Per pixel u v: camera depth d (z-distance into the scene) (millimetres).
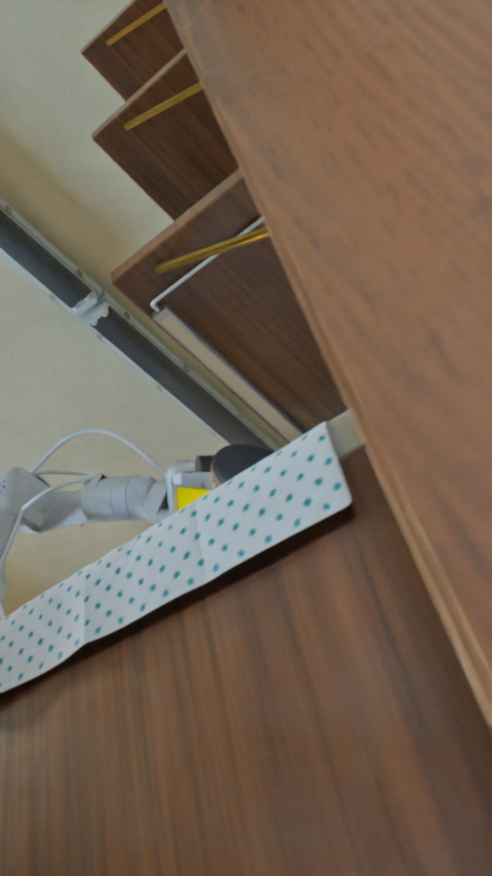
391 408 297
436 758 369
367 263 351
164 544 564
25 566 3862
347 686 419
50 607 620
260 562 507
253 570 508
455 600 239
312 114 455
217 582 523
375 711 401
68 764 525
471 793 350
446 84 383
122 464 3451
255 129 493
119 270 874
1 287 2910
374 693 407
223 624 500
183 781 457
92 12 2343
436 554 251
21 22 2359
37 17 2351
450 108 371
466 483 258
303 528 484
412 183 360
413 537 278
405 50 425
